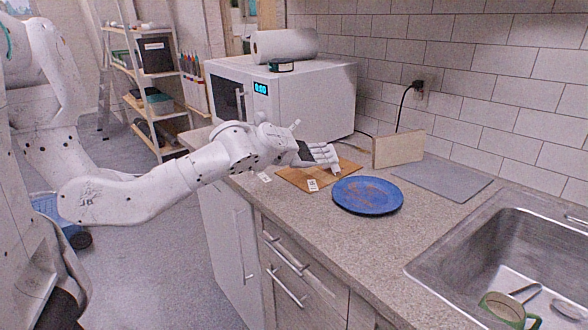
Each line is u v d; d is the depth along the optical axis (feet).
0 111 1.306
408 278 1.943
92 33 13.075
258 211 3.039
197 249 6.516
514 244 2.658
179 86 10.155
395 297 1.820
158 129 11.252
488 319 1.672
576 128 2.454
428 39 3.162
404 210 2.578
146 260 6.276
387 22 3.469
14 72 1.574
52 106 1.712
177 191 1.974
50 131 1.726
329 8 4.072
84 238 6.576
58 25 13.731
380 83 3.791
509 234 2.655
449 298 1.789
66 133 1.791
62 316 1.692
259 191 2.911
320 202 2.719
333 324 2.517
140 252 6.489
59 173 1.754
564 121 2.499
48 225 1.658
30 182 9.340
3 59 1.390
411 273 1.961
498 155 2.969
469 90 2.998
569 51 2.350
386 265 2.044
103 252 6.525
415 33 3.251
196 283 5.710
